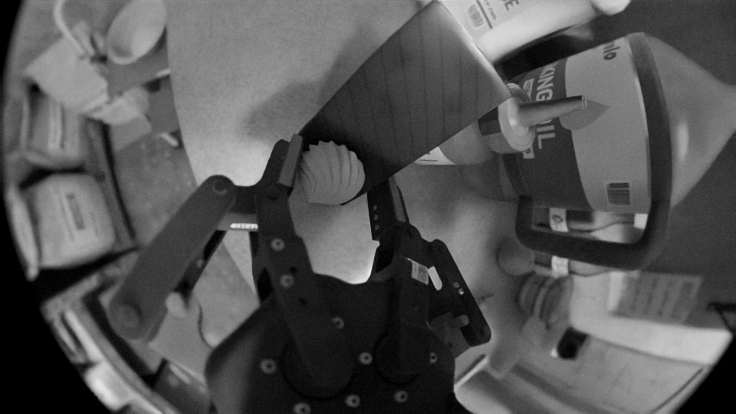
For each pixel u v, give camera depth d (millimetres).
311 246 191
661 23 119
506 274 300
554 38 261
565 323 259
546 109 100
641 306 174
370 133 105
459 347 65
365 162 115
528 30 181
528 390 575
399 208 111
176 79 150
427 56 82
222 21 175
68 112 267
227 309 664
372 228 116
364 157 113
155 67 346
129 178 549
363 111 99
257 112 186
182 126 151
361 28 243
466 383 225
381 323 56
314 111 210
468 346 67
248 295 729
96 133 417
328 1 229
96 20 261
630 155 95
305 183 100
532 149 170
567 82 145
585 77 130
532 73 200
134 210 540
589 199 136
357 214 215
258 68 190
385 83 91
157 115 497
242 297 714
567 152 141
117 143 527
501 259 274
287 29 206
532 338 285
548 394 440
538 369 581
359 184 107
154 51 328
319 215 199
